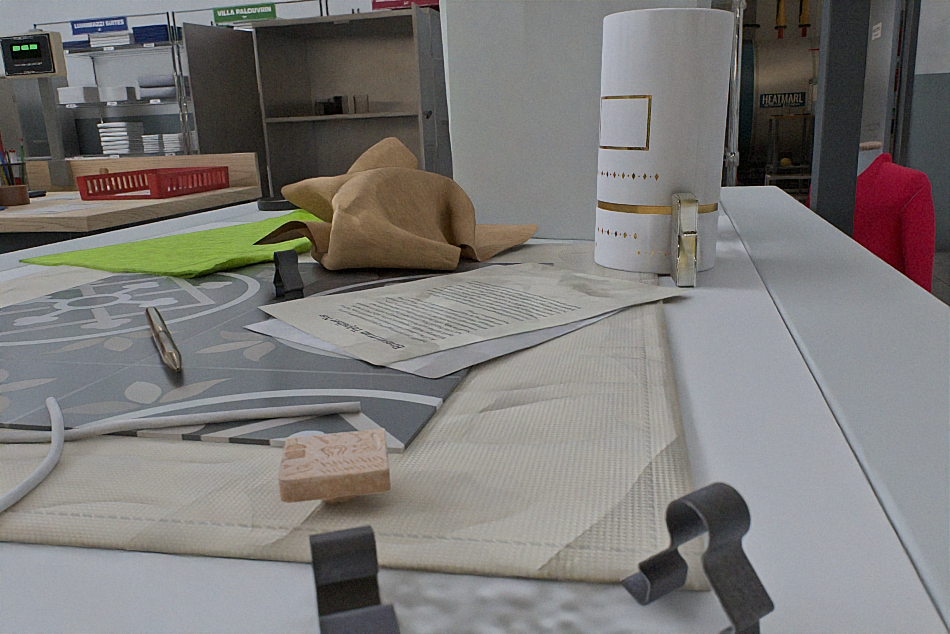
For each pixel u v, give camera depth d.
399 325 0.402
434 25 3.699
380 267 0.557
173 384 0.326
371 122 4.415
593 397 0.293
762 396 0.293
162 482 0.237
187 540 0.202
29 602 0.182
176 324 0.431
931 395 0.285
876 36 5.749
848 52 1.023
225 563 0.195
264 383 0.322
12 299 0.532
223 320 0.435
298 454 0.220
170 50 6.286
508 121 0.693
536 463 0.239
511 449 0.251
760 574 0.181
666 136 0.497
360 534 0.143
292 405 0.295
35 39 2.328
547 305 0.433
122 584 0.188
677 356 0.347
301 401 0.299
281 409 0.281
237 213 1.057
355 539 0.142
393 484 0.229
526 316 0.411
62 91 6.016
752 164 10.888
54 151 2.465
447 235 0.606
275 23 3.810
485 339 0.369
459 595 0.178
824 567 0.182
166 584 0.187
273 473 0.241
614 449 0.246
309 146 4.458
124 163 2.435
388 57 4.297
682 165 0.501
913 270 2.907
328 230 0.559
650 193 0.508
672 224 0.503
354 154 4.488
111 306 0.485
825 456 0.240
